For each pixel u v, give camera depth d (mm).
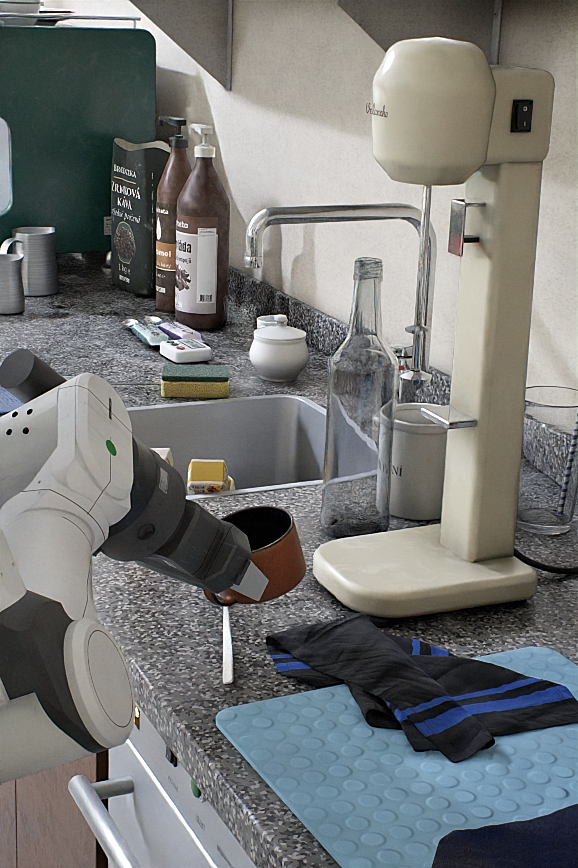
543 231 1791
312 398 2101
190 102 2803
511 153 1329
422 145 1281
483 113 1288
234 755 1148
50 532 986
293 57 2377
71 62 2692
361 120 2187
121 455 1055
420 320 1377
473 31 1834
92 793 1477
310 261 2390
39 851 1890
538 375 1828
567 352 1768
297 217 1830
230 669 1278
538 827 1031
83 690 840
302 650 1308
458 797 1094
